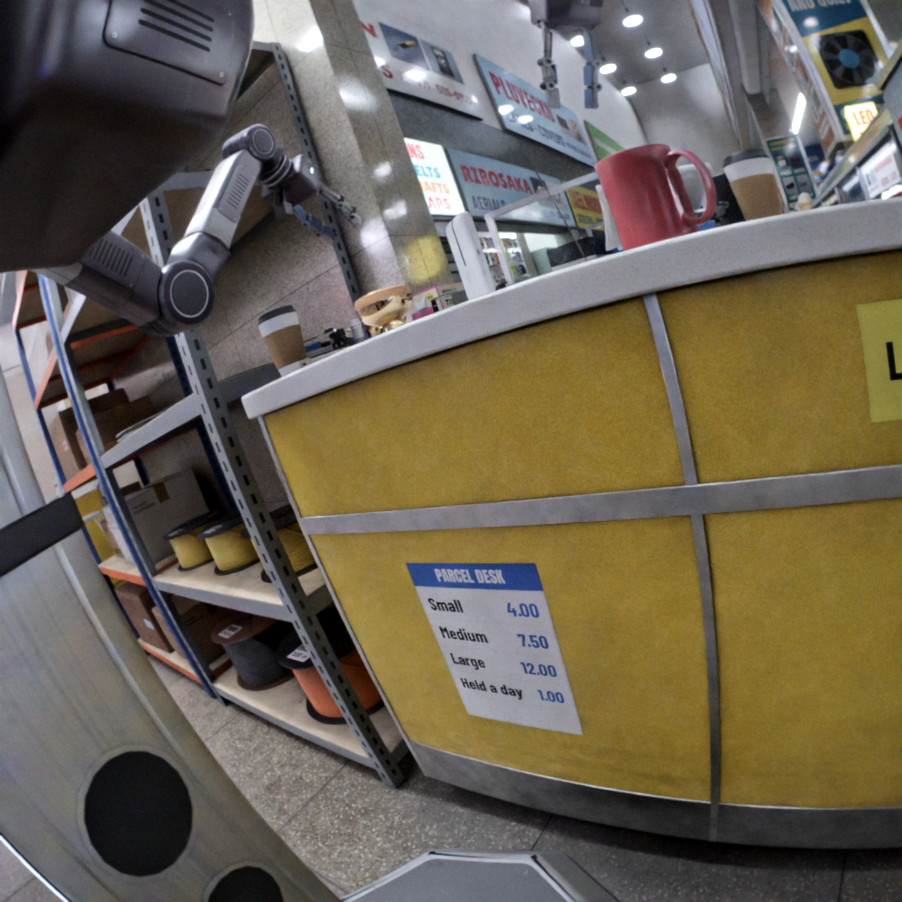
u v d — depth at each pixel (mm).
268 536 908
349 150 1006
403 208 1105
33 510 162
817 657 430
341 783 1148
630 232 415
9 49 111
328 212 1072
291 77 984
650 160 373
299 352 736
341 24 944
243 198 638
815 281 314
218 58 223
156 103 197
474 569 646
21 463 159
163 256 747
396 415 612
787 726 478
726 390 395
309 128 1031
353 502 724
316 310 1267
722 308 369
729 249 329
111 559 2140
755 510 420
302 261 1224
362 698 1261
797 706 462
